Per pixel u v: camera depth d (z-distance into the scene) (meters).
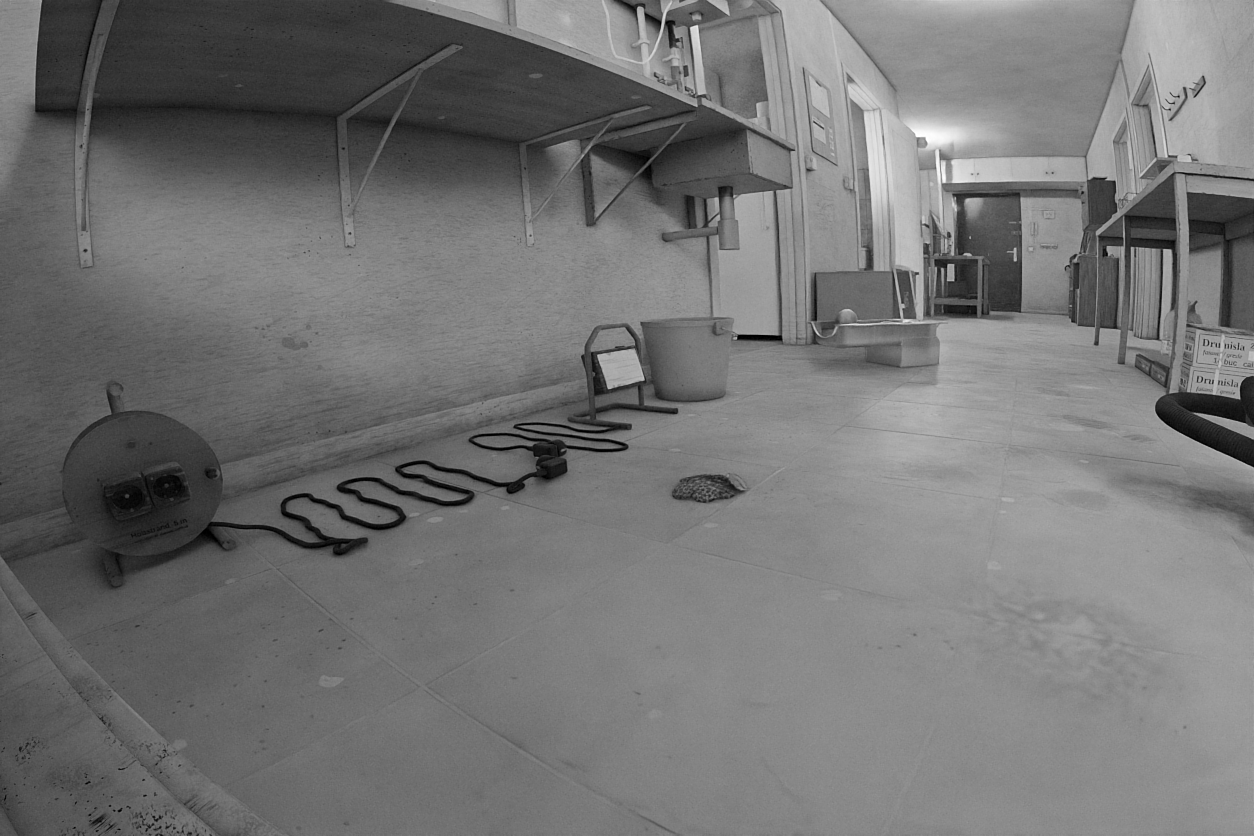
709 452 1.001
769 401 1.418
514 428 1.277
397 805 0.282
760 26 2.307
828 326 1.995
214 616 0.498
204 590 0.552
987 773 0.262
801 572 0.552
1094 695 0.301
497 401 1.326
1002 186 6.464
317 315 0.958
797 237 2.624
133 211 0.672
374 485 0.917
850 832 0.242
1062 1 2.015
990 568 0.509
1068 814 0.211
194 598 0.533
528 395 1.398
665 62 1.599
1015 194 6.575
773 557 0.591
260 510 0.813
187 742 0.315
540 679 0.412
